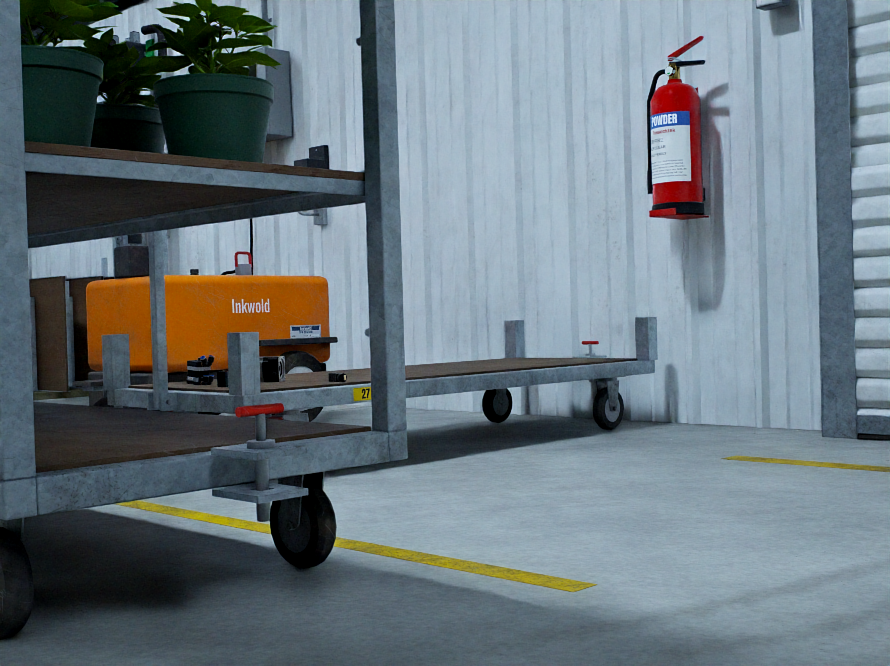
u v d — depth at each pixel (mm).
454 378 2773
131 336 3517
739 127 3294
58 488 1171
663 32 3464
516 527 1852
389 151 1510
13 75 1141
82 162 1235
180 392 2491
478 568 1558
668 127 3244
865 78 2909
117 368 2693
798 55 3158
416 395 2680
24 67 1307
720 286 3354
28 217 1900
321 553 1559
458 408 4124
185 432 1516
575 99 3710
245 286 3613
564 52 3715
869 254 2897
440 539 1771
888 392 2862
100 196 1621
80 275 6090
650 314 3528
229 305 3569
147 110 1693
